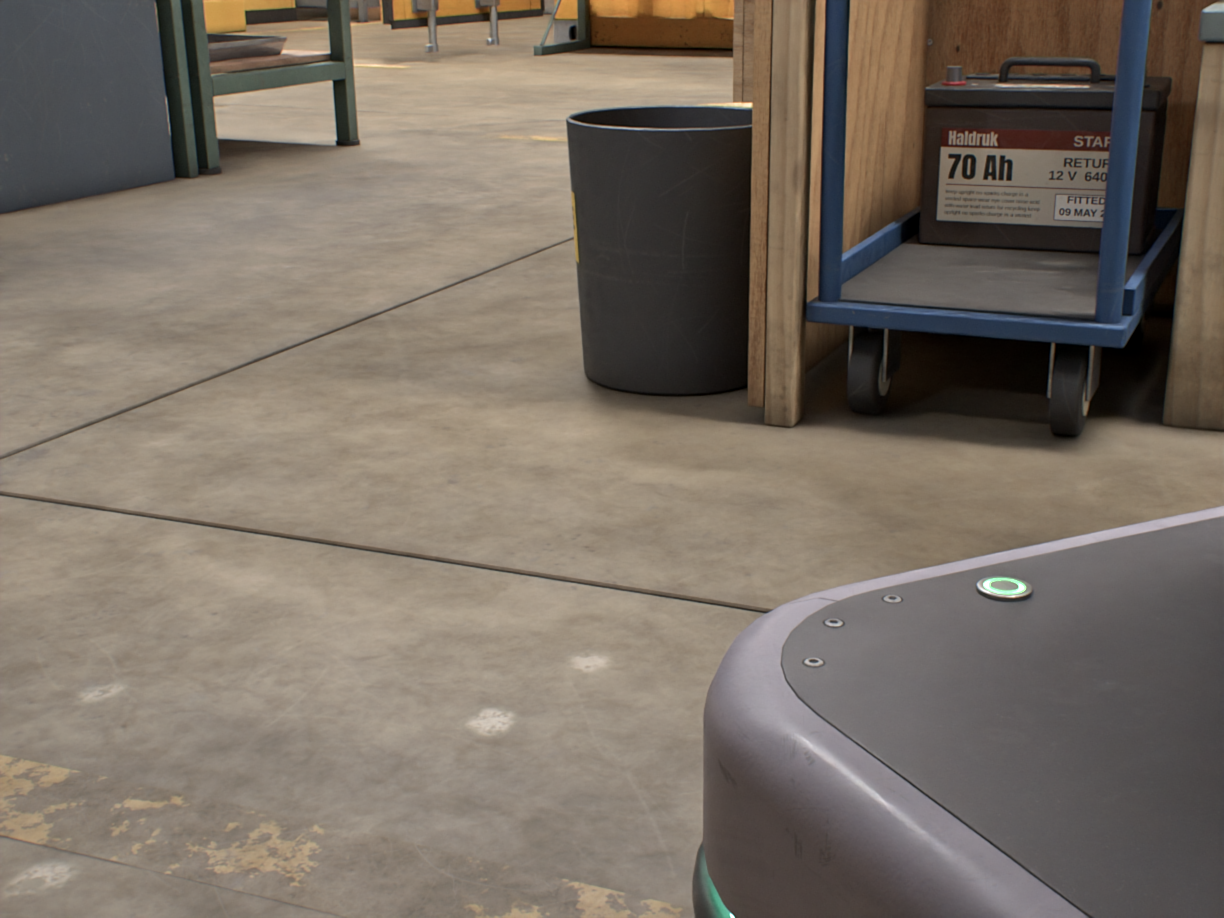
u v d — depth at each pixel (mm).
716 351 1826
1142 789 506
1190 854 471
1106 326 1581
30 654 1192
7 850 942
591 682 1137
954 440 1674
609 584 1310
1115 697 565
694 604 1268
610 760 1031
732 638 1207
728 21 7036
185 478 1570
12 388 1881
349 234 2837
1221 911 445
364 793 995
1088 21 2115
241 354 2031
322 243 2755
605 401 1821
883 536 1409
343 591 1298
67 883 908
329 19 3925
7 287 2409
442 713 1094
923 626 622
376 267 2558
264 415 1774
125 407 1805
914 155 2206
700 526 1435
